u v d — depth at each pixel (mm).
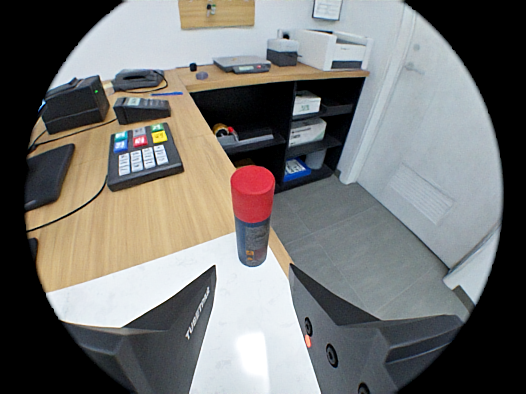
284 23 1175
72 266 271
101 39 839
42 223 319
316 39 1081
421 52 1036
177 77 955
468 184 1030
